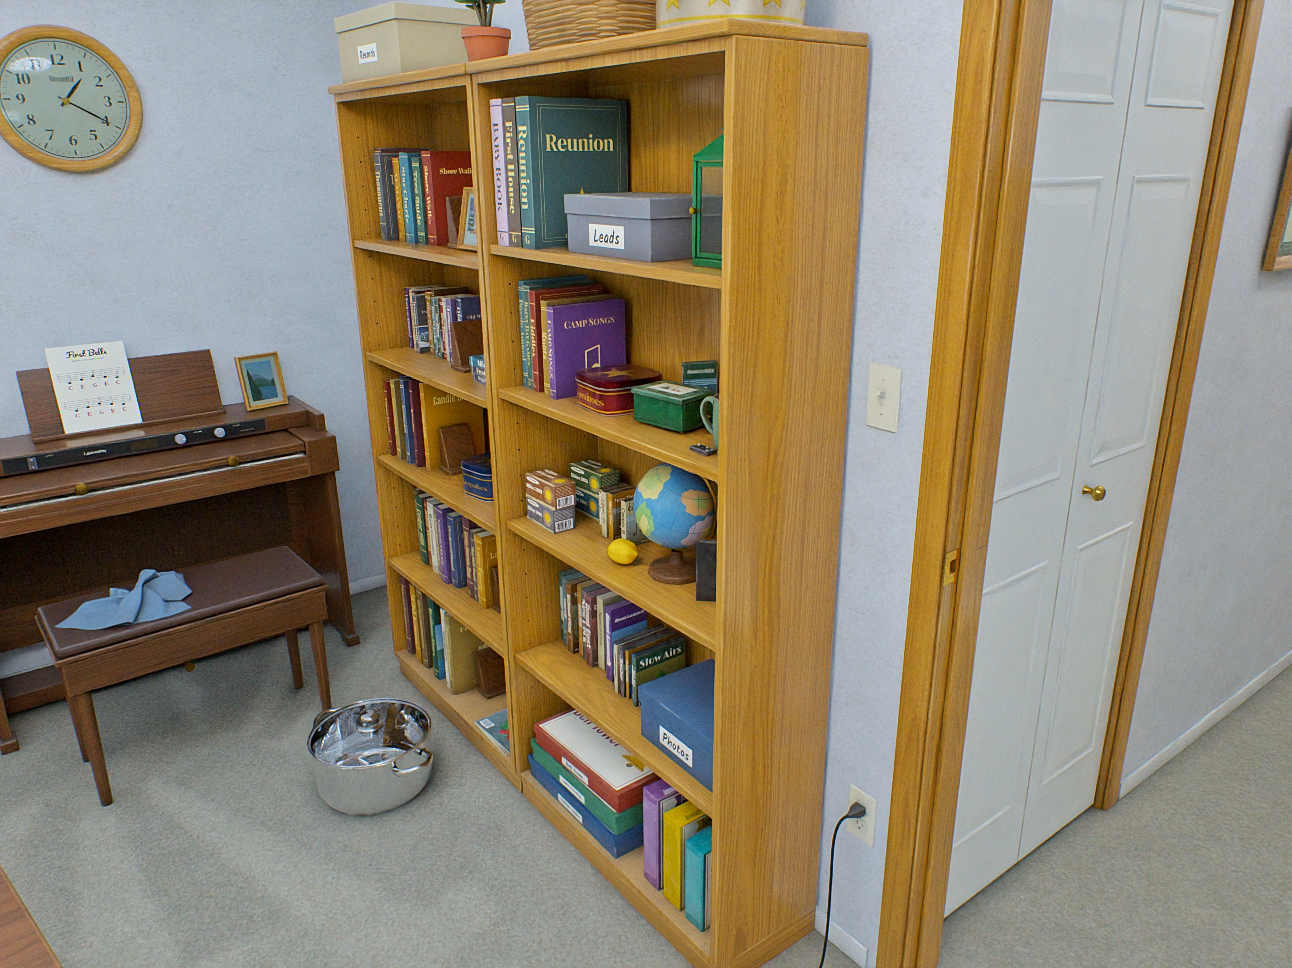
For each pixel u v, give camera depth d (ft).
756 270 4.808
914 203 4.922
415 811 8.051
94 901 7.094
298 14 9.988
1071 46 5.053
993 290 4.795
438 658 9.448
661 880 6.752
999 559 5.997
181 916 6.948
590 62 5.254
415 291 8.830
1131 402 6.540
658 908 6.614
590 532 7.082
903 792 5.804
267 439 9.881
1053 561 6.454
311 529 11.110
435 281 9.272
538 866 7.419
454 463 8.852
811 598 5.781
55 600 9.808
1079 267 5.675
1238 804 8.080
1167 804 8.085
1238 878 7.255
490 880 7.278
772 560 5.465
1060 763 7.373
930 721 5.570
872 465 5.517
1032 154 4.749
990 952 6.595
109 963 6.546
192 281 10.018
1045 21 4.537
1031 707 6.822
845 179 5.034
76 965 6.531
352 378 11.360
